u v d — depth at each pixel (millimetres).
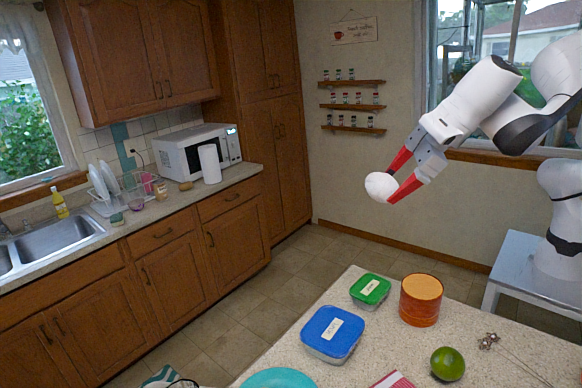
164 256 1708
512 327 679
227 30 1919
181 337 1923
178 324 1846
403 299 744
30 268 1192
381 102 2205
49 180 1660
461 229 2118
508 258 1022
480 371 595
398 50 1976
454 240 2184
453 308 768
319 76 2480
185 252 1807
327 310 771
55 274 1266
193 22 1856
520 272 948
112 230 1451
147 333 1682
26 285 1189
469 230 2078
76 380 1400
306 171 2819
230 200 1959
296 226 2852
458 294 1956
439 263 2288
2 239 1453
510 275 943
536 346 625
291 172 2658
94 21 1431
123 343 1575
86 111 1565
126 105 1656
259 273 2485
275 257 2668
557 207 864
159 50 1727
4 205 1509
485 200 1932
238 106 2113
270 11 2147
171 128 2227
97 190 1686
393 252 2512
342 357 638
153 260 1648
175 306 1810
